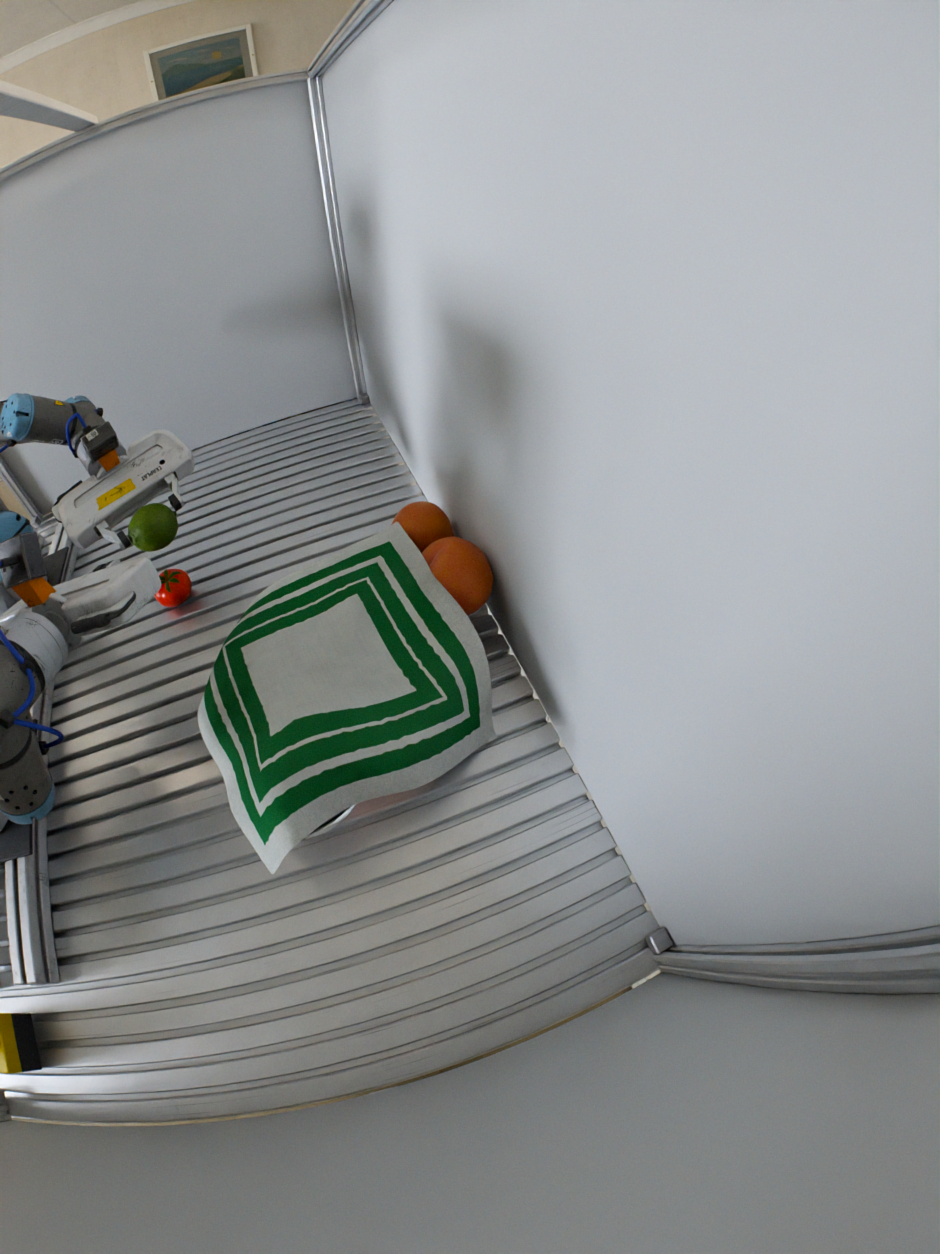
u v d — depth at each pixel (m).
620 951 0.365
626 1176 0.094
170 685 0.543
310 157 0.524
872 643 0.128
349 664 0.461
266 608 0.504
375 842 0.436
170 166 0.444
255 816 0.366
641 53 0.091
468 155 0.230
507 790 0.464
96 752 0.488
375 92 0.294
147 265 0.555
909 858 0.121
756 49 0.059
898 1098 0.058
